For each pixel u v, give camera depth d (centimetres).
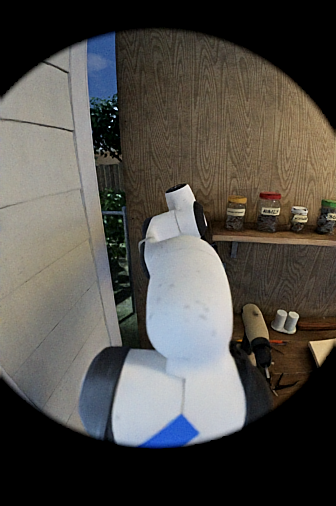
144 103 65.3
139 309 102.6
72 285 49.3
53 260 41.7
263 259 76.3
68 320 48.1
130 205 81.4
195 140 66.3
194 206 46.6
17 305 32.6
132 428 13.5
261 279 79.7
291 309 81.4
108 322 70.1
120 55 60.2
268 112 57.1
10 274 30.9
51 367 40.6
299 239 53.9
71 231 48.1
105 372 16.8
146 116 66.9
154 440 12.3
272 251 74.2
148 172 74.5
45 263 39.3
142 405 14.6
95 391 15.5
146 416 14.0
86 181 52.4
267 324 79.8
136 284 96.7
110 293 71.1
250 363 17.0
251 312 56.2
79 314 53.0
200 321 15.8
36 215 36.9
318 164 58.6
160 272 21.9
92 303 60.0
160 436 12.6
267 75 52.3
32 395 33.2
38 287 38.0
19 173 31.7
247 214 71.4
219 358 17.0
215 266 22.0
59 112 39.7
